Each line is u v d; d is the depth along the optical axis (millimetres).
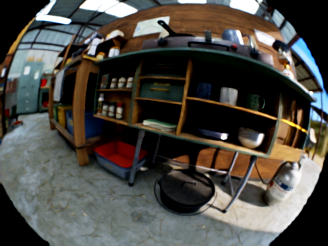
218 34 592
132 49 956
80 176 561
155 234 276
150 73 480
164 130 478
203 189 473
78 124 616
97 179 594
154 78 455
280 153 244
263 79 297
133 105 504
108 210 375
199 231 282
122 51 1011
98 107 634
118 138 1062
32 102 1552
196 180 555
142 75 500
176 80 435
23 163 290
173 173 623
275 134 259
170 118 821
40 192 225
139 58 447
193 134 499
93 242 133
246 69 296
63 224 142
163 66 450
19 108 1059
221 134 408
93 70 606
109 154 880
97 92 630
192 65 420
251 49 212
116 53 745
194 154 873
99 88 635
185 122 528
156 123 522
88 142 734
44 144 721
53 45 1581
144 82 500
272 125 284
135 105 517
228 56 262
